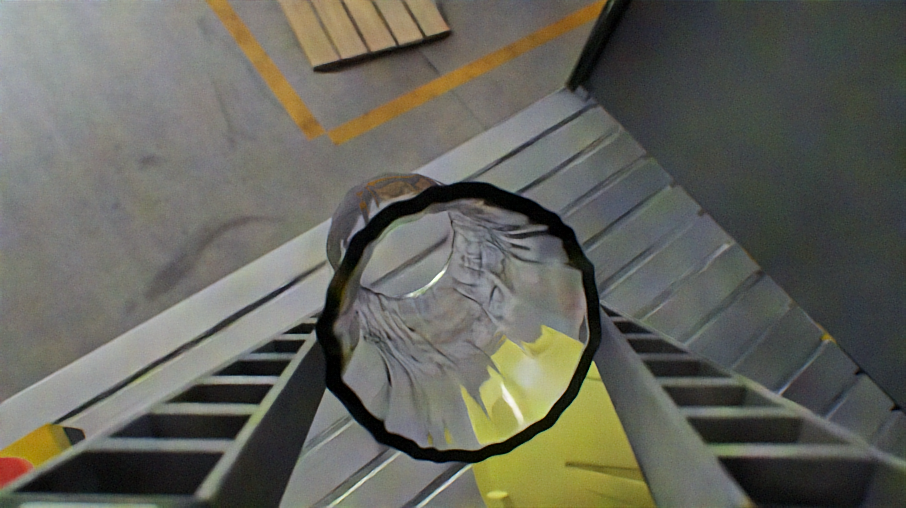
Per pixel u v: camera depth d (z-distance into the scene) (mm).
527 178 630
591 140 666
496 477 426
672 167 649
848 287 542
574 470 359
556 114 677
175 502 66
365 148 1544
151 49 1594
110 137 1452
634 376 99
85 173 1398
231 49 1633
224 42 1641
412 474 478
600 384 381
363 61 1680
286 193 1449
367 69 1669
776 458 72
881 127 442
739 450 73
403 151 1556
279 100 1575
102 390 474
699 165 614
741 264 618
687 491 76
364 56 1662
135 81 1539
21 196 1349
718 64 530
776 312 597
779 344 580
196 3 1692
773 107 508
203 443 78
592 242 618
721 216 627
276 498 90
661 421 85
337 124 1566
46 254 1295
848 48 431
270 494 87
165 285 1301
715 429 83
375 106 1612
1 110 1444
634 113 653
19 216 1327
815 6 435
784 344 581
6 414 457
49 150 1412
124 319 1255
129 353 490
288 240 1392
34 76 1502
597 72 667
